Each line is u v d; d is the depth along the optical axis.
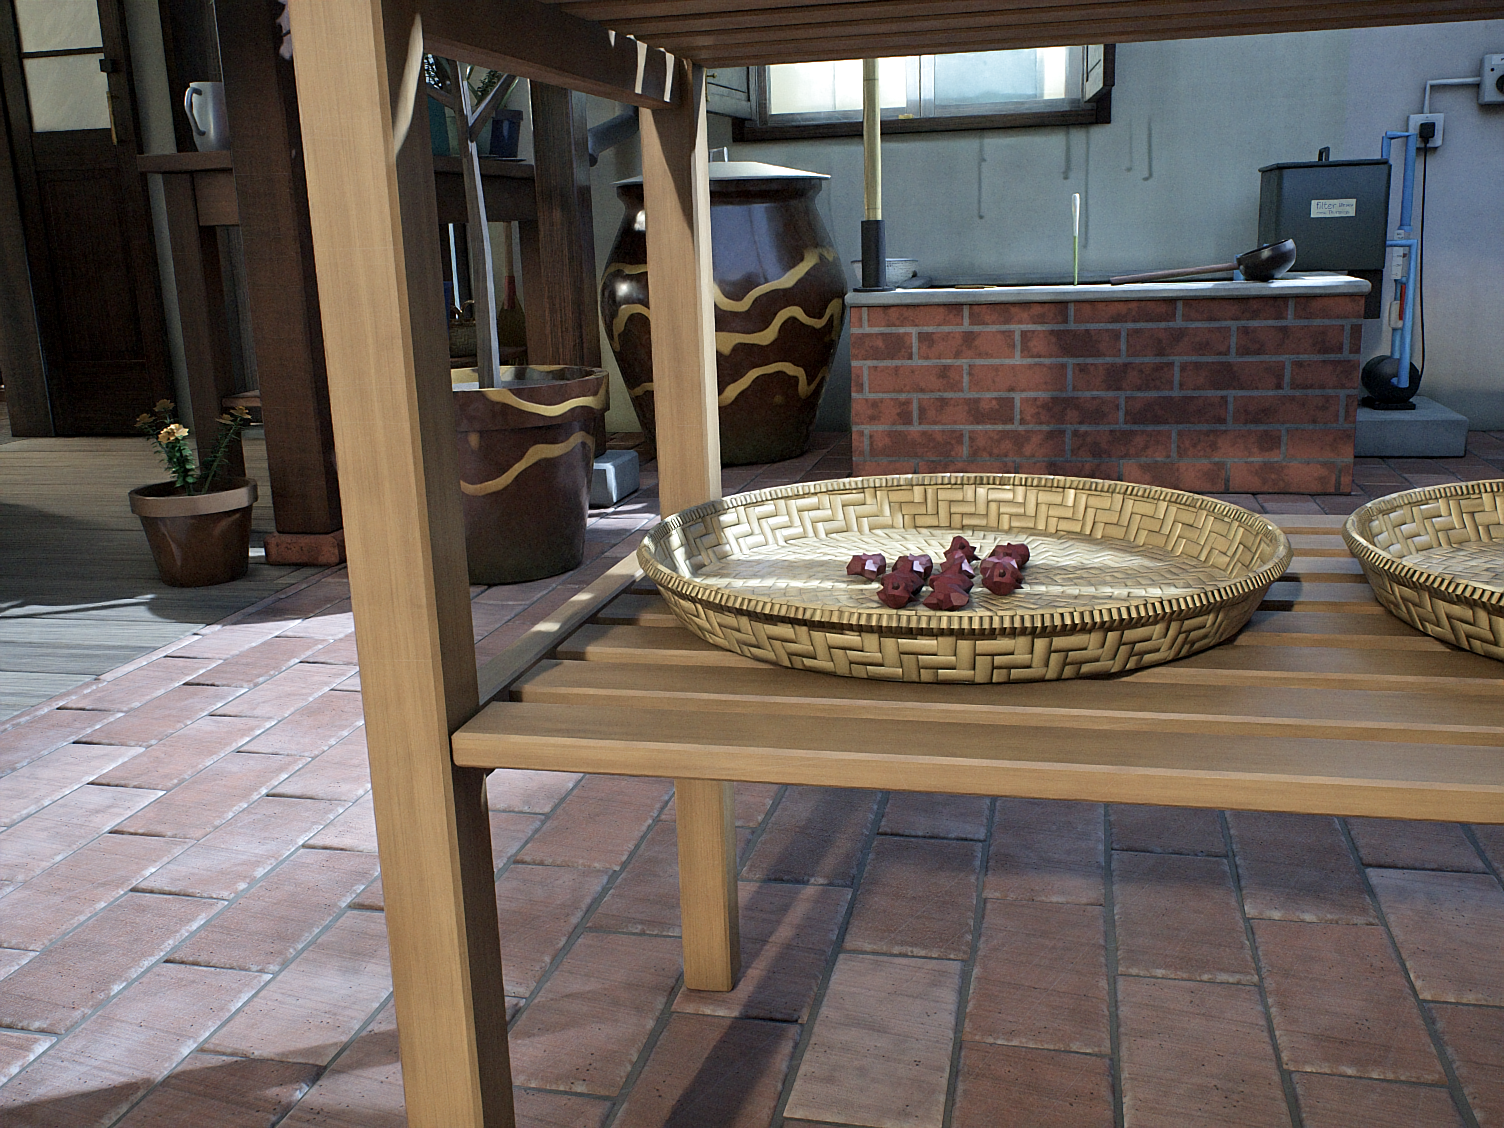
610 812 1.500
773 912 1.269
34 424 4.715
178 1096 1.023
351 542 0.591
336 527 2.703
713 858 1.105
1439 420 3.389
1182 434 3.060
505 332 4.270
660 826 1.460
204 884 1.363
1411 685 0.634
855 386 3.198
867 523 0.945
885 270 3.167
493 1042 0.661
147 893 1.359
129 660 2.118
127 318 4.558
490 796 1.553
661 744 0.584
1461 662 0.651
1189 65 3.745
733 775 0.579
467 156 2.450
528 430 2.398
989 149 3.911
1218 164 3.787
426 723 0.604
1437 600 0.660
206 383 2.931
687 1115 0.981
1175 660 0.668
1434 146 3.634
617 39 0.834
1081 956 1.175
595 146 3.729
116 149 4.422
